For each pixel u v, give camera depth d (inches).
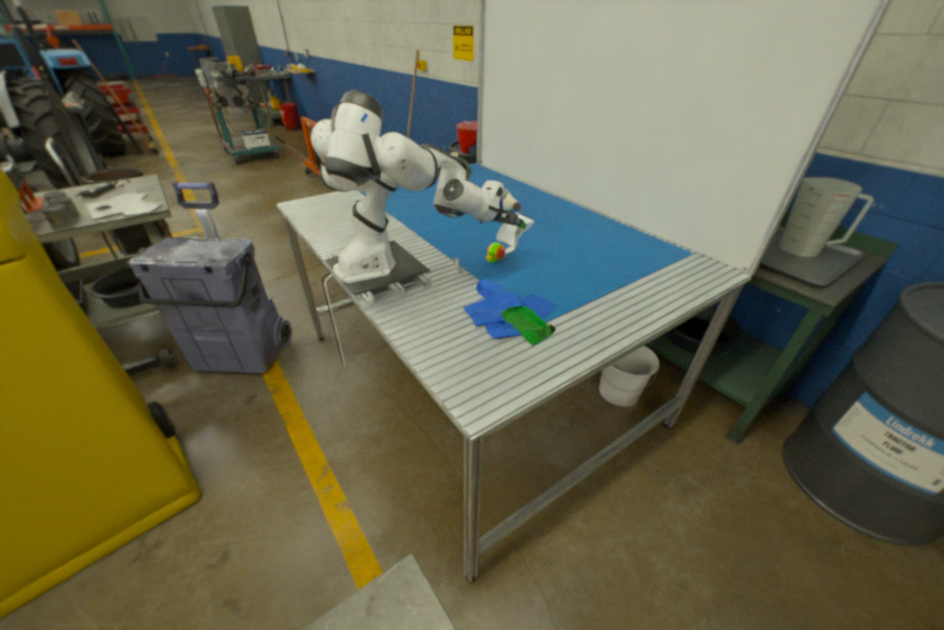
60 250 127.24
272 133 283.08
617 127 69.43
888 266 67.99
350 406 85.52
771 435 79.79
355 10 180.90
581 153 77.45
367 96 36.70
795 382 86.29
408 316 51.25
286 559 61.45
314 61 240.71
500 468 73.87
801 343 62.90
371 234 53.93
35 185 195.93
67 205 81.39
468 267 61.19
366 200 51.36
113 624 54.85
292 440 78.62
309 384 90.59
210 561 61.20
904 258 66.09
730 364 81.75
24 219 54.92
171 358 92.63
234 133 282.88
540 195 85.79
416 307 52.83
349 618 27.72
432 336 48.06
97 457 54.53
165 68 547.27
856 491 62.78
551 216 76.82
